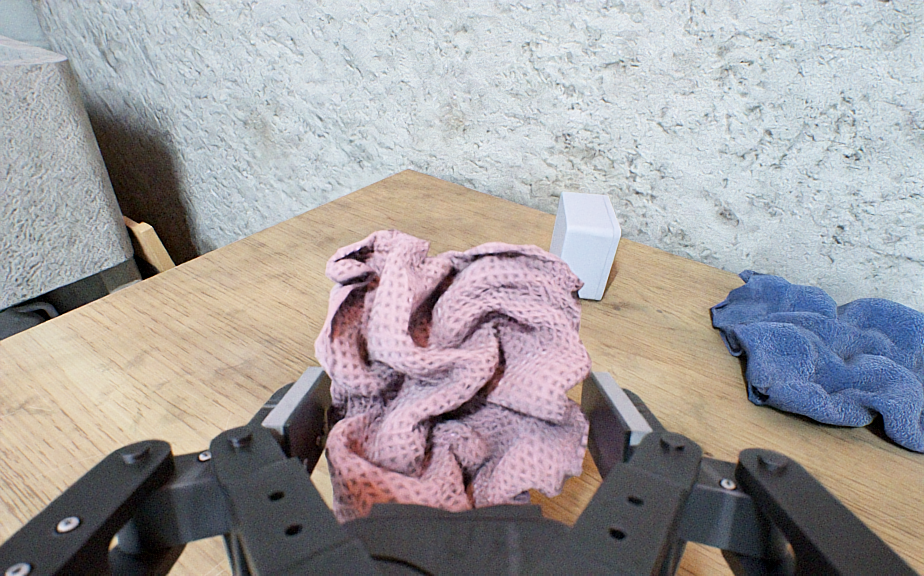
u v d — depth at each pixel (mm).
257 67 760
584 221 404
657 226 543
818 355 350
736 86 437
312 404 121
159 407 296
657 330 412
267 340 356
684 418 329
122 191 1276
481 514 79
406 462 122
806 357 347
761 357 352
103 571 73
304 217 527
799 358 349
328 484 263
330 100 711
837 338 366
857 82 392
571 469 133
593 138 531
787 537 78
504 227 553
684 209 518
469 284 130
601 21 470
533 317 133
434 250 493
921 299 440
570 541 65
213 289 402
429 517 77
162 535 91
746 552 93
